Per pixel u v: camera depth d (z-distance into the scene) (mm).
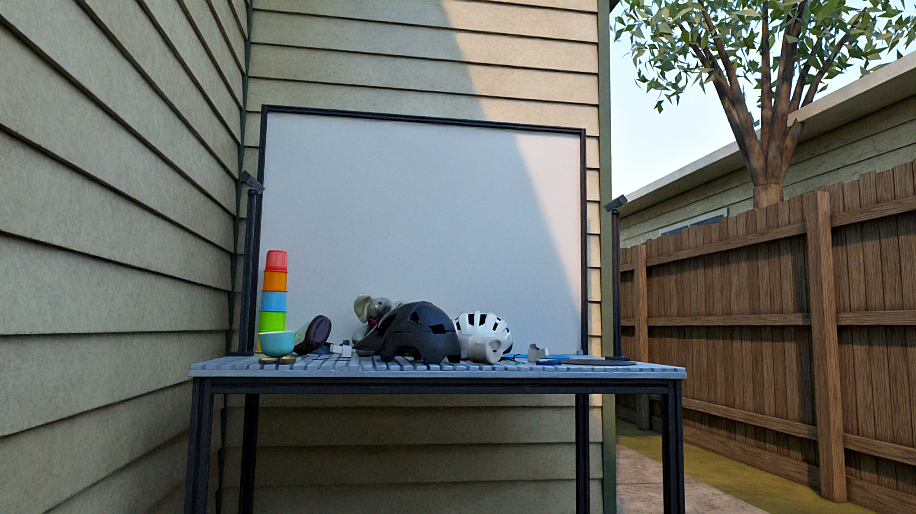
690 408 4660
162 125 1504
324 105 2481
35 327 945
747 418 3969
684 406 4747
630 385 1535
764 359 3892
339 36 2527
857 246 3187
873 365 3060
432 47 2589
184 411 1775
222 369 1359
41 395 977
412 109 2542
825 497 3188
